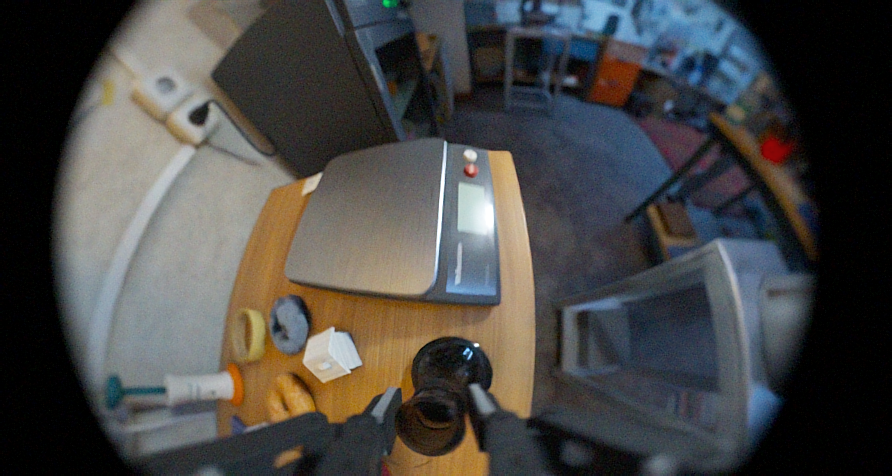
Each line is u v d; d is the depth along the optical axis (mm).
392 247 163
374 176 210
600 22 893
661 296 666
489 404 59
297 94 235
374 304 190
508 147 1414
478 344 155
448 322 169
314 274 167
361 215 187
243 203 306
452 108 1716
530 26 864
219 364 178
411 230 167
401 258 157
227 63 129
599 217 1001
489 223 185
